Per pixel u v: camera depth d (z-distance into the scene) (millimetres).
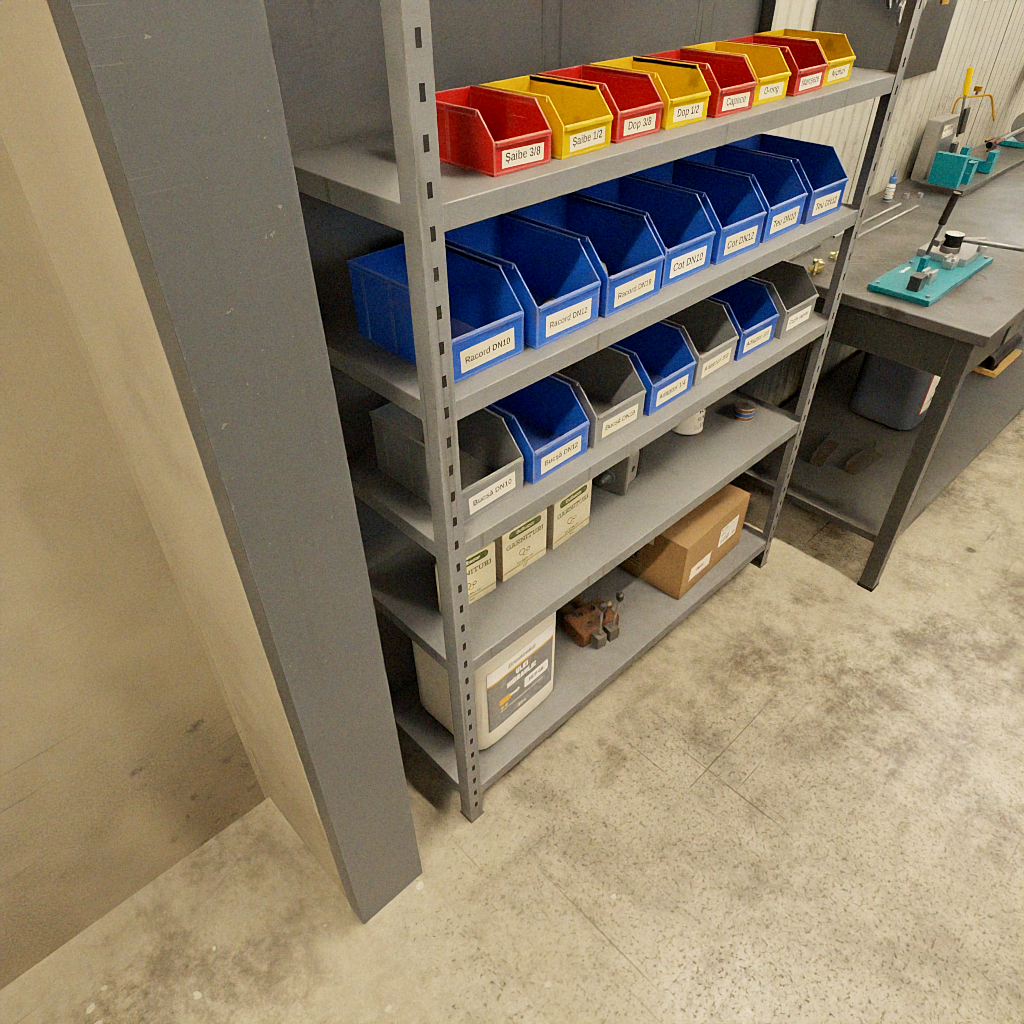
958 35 2525
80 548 1176
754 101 1293
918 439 1986
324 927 1566
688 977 1486
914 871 1644
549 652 1765
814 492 2382
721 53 1276
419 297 941
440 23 1154
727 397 2166
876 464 2498
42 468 1080
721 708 1983
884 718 1954
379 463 1380
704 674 2072
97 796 1429
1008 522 2566
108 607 1259
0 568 1103
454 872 1653
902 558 2430
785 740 1905
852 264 2079
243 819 1754
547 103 1008
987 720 1946
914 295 1874
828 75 1423
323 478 929
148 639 1345
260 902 1607
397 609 1523
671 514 1752
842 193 1671
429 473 1129
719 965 1502
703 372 1616
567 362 1197
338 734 1196
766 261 1505
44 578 1157
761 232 1526
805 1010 1439
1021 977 1480
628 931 1554
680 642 2163
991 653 2119
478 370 1117
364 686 1186
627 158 1075
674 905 1593
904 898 1600
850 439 2616
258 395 811
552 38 1315
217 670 1496
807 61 1408
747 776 1828
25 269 953
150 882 1643
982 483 2740
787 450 2165
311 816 1458
